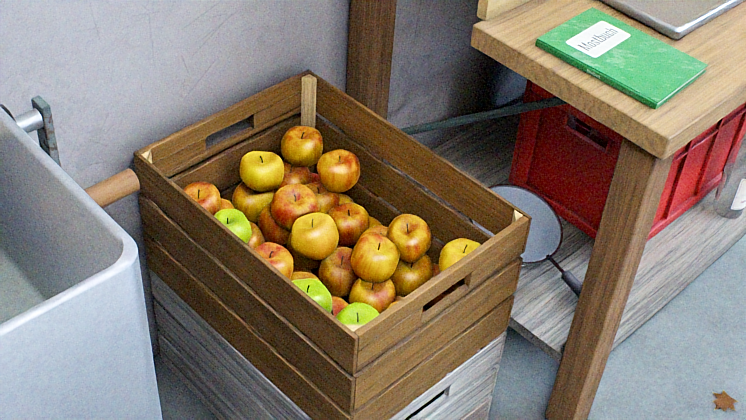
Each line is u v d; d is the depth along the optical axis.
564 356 1.700
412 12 1.877
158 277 1.682
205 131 1.605
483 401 1.740
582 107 1.401
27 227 1.069
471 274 1.428
